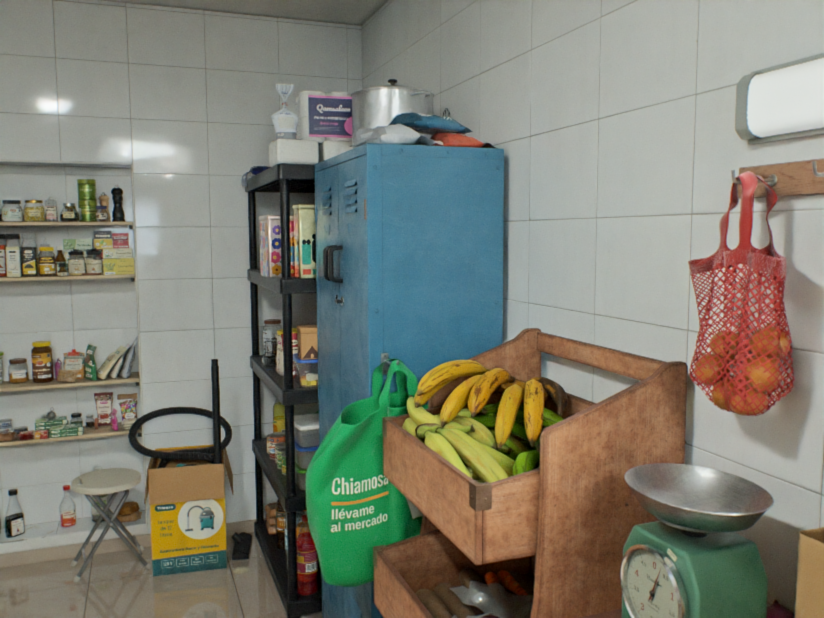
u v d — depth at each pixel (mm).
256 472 3734
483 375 1889
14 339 3529
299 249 2836
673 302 1649
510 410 1824
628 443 1539
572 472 1497
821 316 1292
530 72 2199
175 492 3297
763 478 1428
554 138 2088
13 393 3550
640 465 1414
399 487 1886
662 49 1650
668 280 1662
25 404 3573
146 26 3429
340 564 2104
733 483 1348
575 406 1932
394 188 2198
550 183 2117
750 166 1406
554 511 1491
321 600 2985
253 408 3709
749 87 1361
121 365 3709
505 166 2369
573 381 2045
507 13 2318
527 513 1492
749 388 1317
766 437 1417
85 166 3545
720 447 1531
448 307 2295
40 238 3528
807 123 1260
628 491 1551
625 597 1347
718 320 1376
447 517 1591
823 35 1267
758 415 1433
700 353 1402
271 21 3622
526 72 2221
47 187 3518
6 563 3427
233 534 3607
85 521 3667
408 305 2248
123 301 3684
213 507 3367
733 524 1186
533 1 2166
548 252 2142
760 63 1396
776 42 1359
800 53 1312
